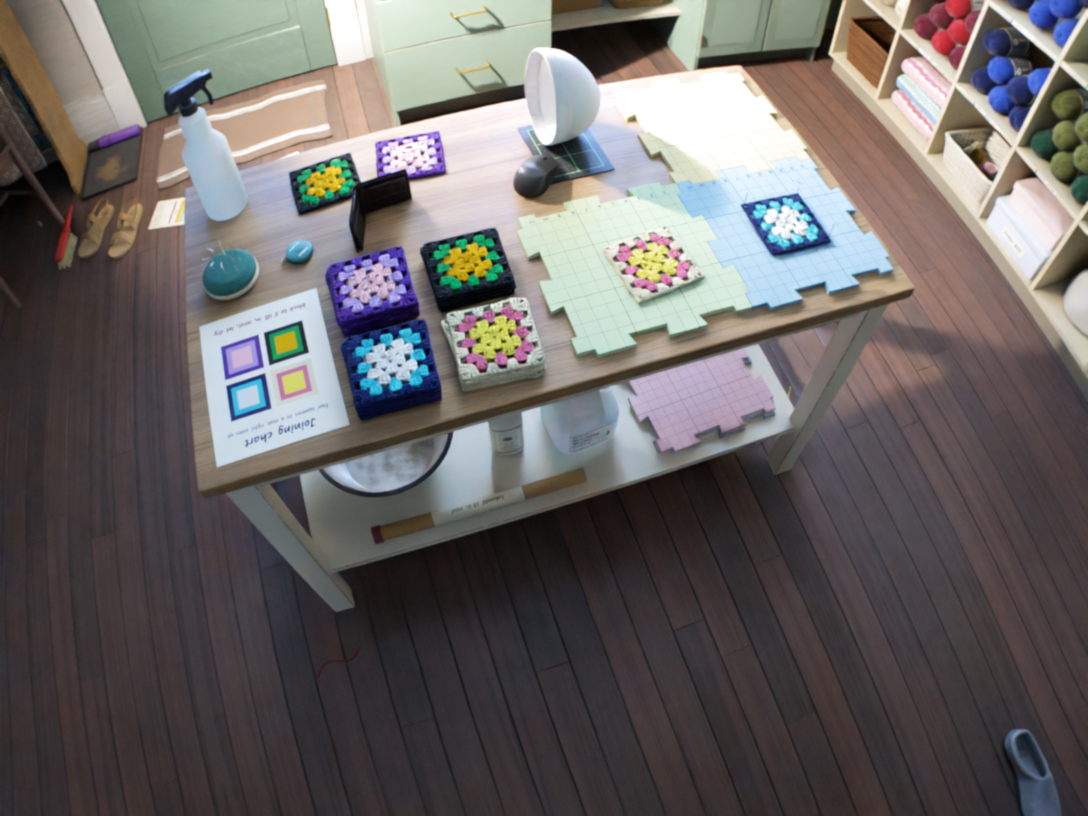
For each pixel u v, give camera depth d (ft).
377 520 5.209
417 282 4.024
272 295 3.997
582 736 5.081
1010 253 7.120
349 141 4.669
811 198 4.333
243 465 3.456
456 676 5.320
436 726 5.120
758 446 6.296
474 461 5.448
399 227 4.242
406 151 4.560
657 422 5.530
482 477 5.382
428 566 5.772
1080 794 4.542
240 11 8.048
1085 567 5.561
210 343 3.829
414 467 5.410
